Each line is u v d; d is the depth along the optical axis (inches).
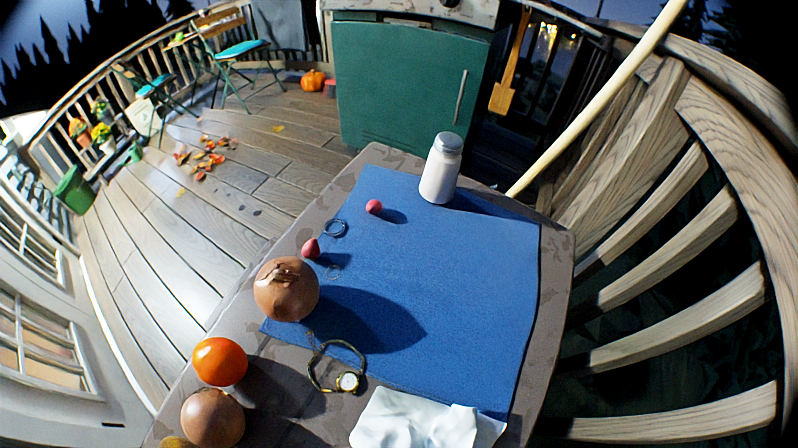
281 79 74.26
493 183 46.08
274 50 62.95
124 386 23.75
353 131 41.37
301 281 9.91
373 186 15.90
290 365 10.71
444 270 13.04
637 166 11.37
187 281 35.66
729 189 3.09
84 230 42.75
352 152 46.61
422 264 13.20
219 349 8.82
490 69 25.28
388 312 11.97
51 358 11.84
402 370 10.63
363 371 10.61
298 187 45.38
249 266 13.79
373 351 11.06
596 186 16.18
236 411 8.10
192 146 55.42
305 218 14.73
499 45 23.99
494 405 9.66
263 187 45.42
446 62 23.98
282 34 56.20
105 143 44.24
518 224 14.57
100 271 36.21
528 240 13.98
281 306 9.59
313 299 10.37
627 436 5.89
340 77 32.81
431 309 12.03
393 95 31.74
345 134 42.87
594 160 21.97
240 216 42.02
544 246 13.86
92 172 44.86
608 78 19.91
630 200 13.59
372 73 30.03
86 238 41.19
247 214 42.20
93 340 24.26
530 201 44.13
